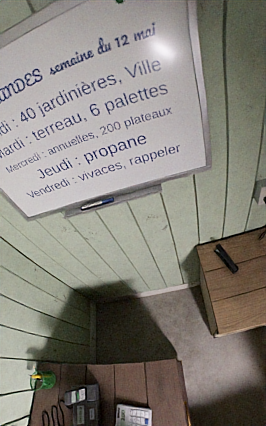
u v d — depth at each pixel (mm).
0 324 794
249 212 920
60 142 591
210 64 436
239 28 375
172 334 1423
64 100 492
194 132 586
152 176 715
